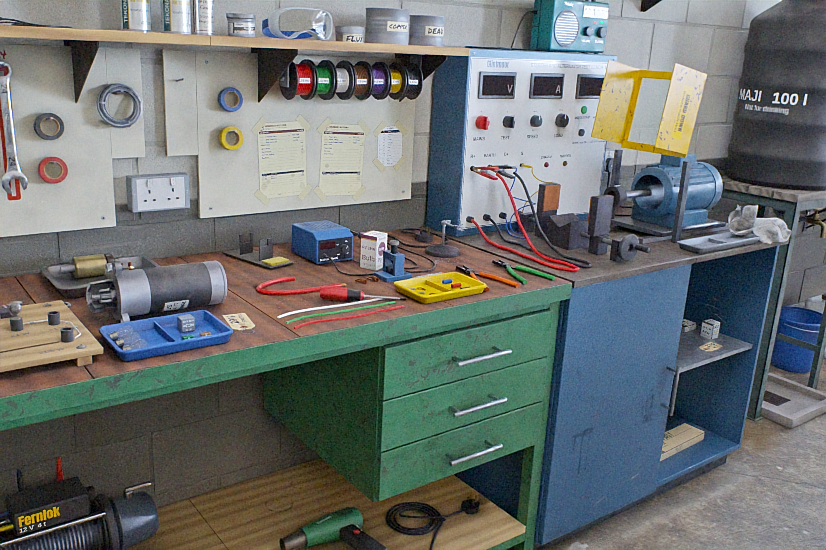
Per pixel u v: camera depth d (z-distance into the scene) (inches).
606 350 86.66
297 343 61.06
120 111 73.78
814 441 124.20
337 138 88.64
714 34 126.50
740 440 113.63
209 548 81.20
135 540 78.17
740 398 112.51
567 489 89.27
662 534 98.06
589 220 89.57
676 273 90.90
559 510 89.42
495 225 95.79
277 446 96.16
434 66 86.19
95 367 53.72
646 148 99.94
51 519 72.78
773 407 134.60
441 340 71.32
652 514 102.24
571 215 95.41
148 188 76.35
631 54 115.80
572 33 99.00
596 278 81.56
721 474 112.94
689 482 110.39
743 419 112.58
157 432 85.76
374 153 92.24
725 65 130.53
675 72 89.99
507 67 93.03
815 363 141.27
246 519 86.38
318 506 89.45
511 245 92.79
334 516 82.84
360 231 94.94
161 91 76.32
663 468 106.07
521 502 87.84
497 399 76.18
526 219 98.94
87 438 81.13
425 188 99.15
